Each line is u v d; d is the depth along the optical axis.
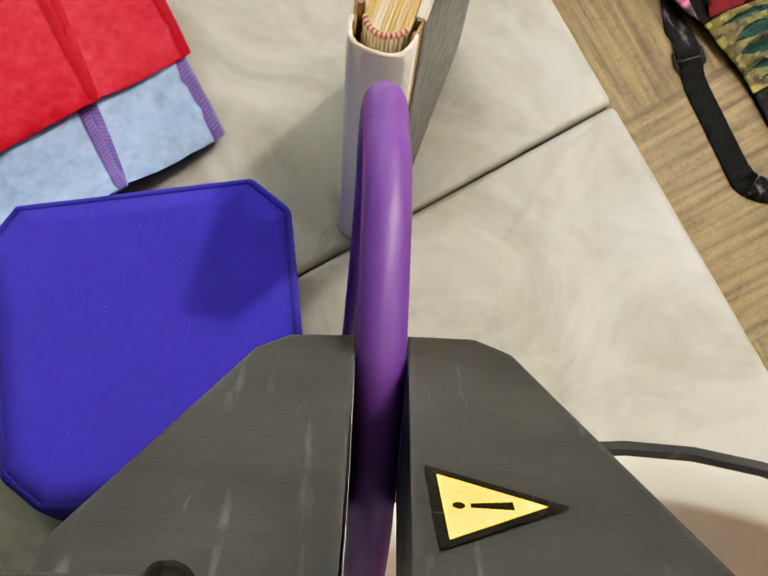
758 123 1.195
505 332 0.371
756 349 1.184
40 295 0.336
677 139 1.203
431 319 0.373
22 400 0.335
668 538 0.115
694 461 0.281
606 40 1.216
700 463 0.281
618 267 0.368
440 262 0.374
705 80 1.201
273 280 0.329
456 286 0.373
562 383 0.368
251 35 0.385
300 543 0.115
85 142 0.375
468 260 0.373
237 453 0.132
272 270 0.329
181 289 0.331
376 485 0.161
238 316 0.329
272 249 0.330
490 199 0.373
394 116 0.161
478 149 0.375
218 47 0.386
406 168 0.153
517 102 0.374
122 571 0.113
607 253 0.368
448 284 0.373
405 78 0.265
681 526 0.116
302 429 0.136
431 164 0.376
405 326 0.151
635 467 0.283
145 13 0.380
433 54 0.299
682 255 0.366
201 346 0.330
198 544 0.116
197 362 0.330
